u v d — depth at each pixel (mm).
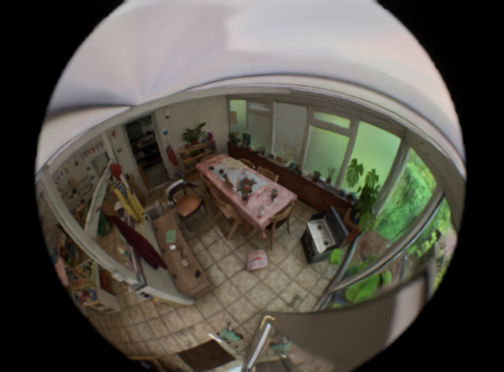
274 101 2461
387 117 1037
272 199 1792
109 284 908
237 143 3713
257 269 1727
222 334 827
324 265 1644
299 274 1599
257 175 2383
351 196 1864
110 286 868
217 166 2676
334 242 1491
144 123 4994
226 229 2341
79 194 1324
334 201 2183
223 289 1460
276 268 1722
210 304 1250
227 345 729
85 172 1430
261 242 2115
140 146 3810
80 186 1344
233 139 3867
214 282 1541
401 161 956
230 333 860
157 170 4162
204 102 3115
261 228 1554
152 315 855
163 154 3135
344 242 1905
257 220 1595
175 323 879
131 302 875
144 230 1301
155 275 852
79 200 1303
